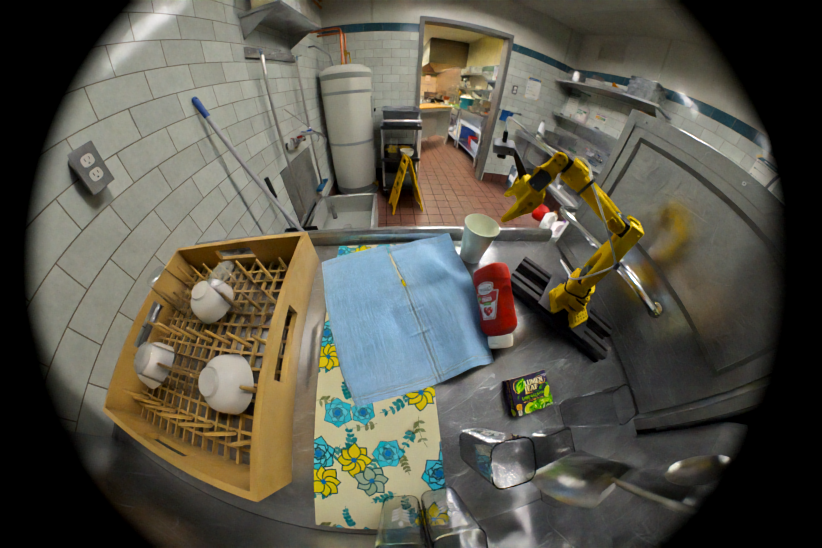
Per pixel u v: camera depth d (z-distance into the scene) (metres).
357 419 0.264
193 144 0.393
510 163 2.532
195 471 0.096
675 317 0.181
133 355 0.172
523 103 1.810
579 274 0.294
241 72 0.490
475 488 0.188
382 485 0.193
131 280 0.230
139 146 0.199
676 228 0.181
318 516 0.144
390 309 0.401
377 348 0.338
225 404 0.188
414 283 0.447
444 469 0.214
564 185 1.581
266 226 0.947
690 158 0.120
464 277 0.465
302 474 0.190
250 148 0.722
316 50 1.138
